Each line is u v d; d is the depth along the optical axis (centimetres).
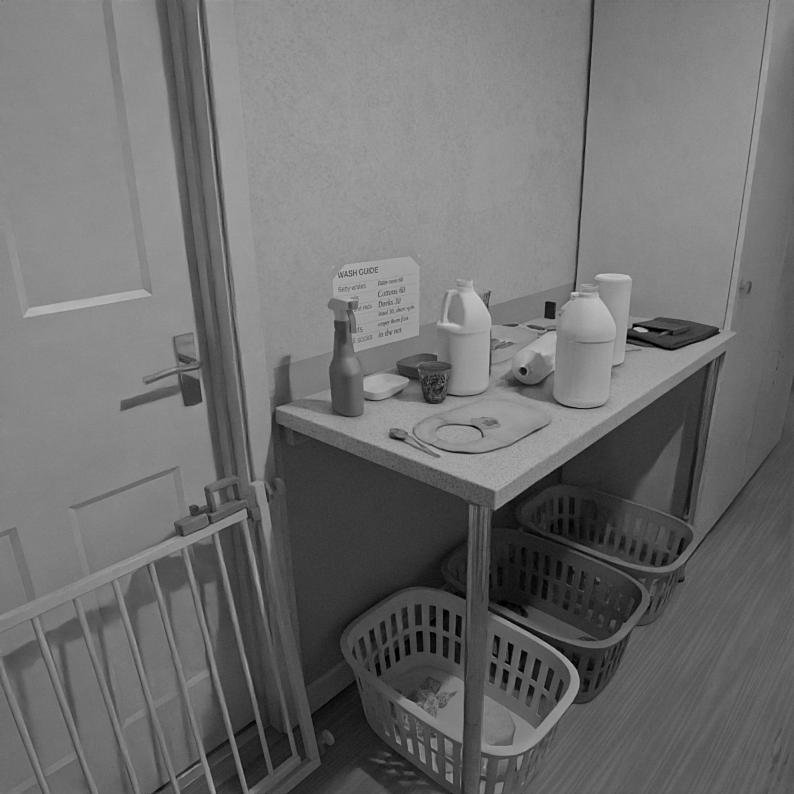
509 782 134.6
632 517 219.8
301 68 121.5
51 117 98.8
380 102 138.5
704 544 237.2
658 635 191.5
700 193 186.3
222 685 152.8
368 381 143.8
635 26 185.4
